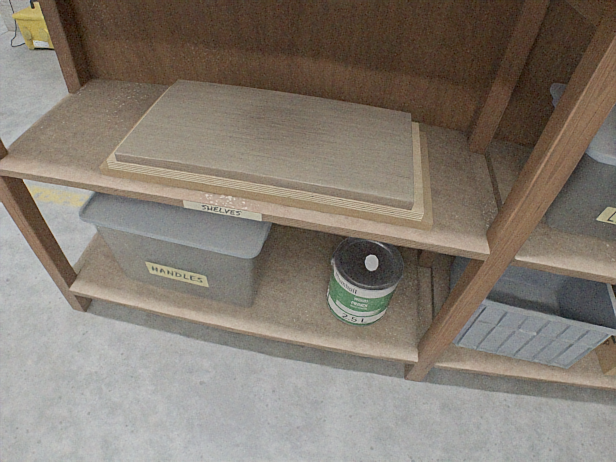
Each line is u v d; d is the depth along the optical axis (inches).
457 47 27.53
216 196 24.71
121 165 24.28
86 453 31.12
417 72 29.59
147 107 31.09
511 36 24.52
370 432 35.11
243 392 36.66
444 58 28.35
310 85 31.96
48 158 25.98
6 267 42.90
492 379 39.43
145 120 26.14
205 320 36.19
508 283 42.04
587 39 25.01
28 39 79.76
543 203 20.11
